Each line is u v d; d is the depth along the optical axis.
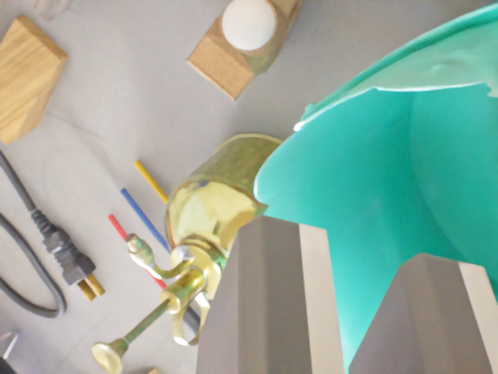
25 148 0.670
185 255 0.508
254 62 0.470
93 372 0.761
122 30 0.566
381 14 0.469
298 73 0.513
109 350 0.462
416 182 0.500
